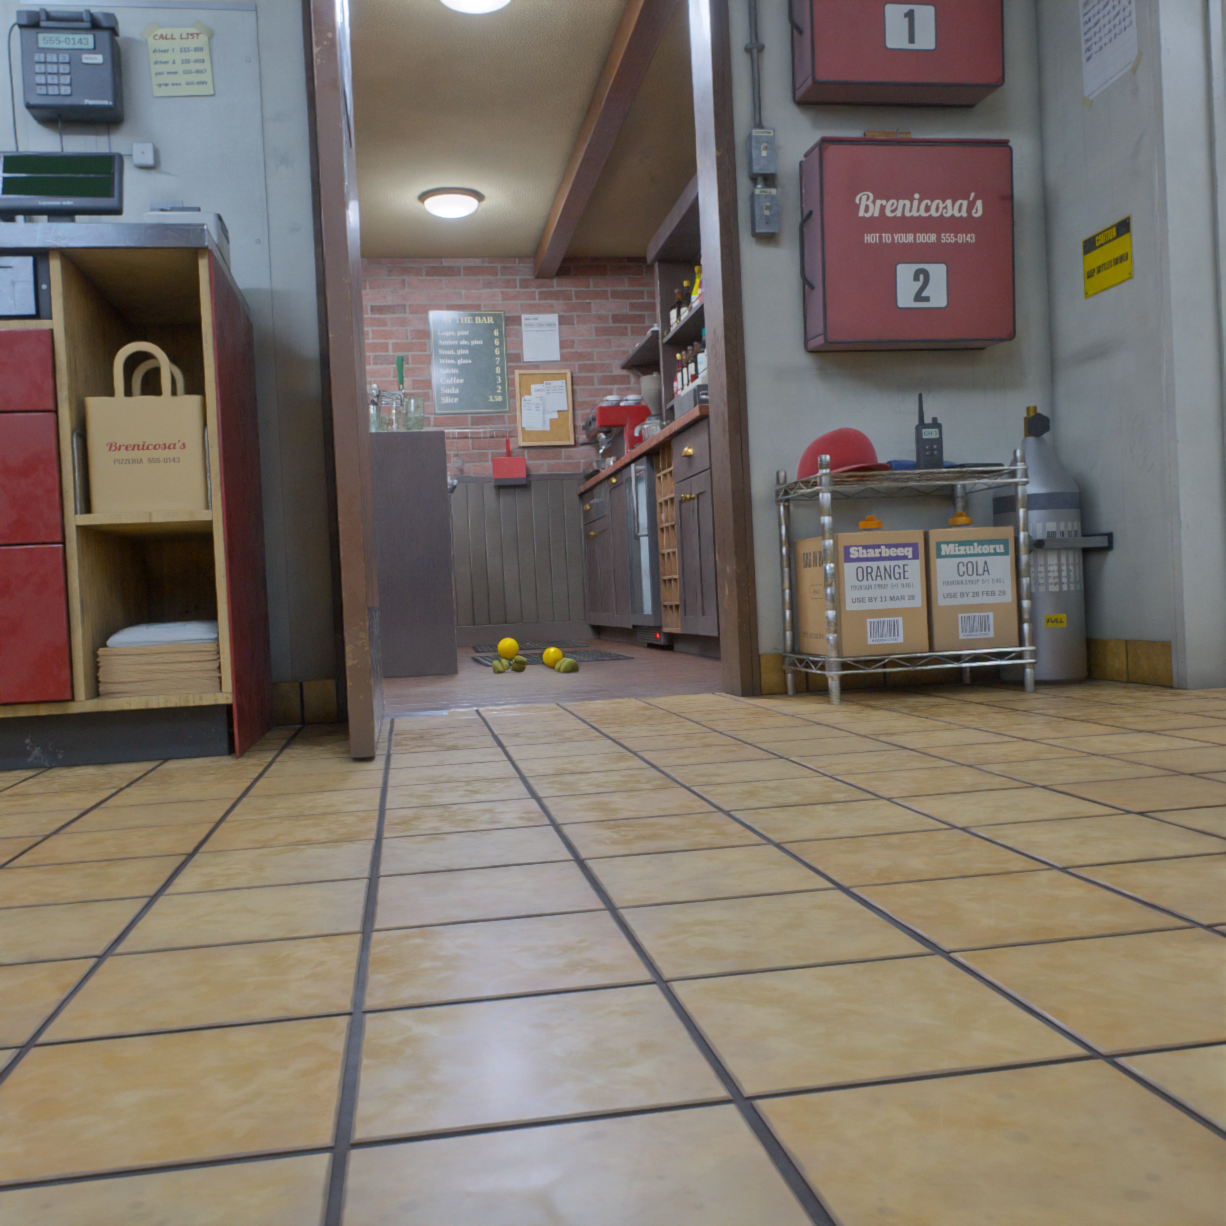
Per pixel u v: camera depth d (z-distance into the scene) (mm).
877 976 812
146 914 1081
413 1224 516
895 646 2695
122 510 2228
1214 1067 637
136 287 2434
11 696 2138
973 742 1945
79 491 2211
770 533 2999
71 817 1640
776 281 2996
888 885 1053
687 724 2419
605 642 6962
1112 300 2834
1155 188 2632
